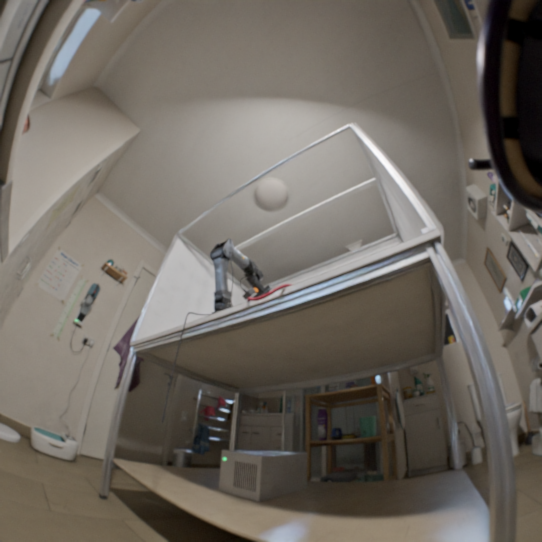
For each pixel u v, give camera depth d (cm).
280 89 135.0
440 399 187.5
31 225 72.6
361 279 53.5
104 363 163.9
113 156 139.2
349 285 54.7
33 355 110.9
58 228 134.6
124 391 97.0
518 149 16.4
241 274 300.2
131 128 145.6
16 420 78.1
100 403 145.4
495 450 18.4
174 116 149.2
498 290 166.1
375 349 96.5
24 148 68.4
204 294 181.8
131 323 202.8
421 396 182.6
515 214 90.6
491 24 6.6
